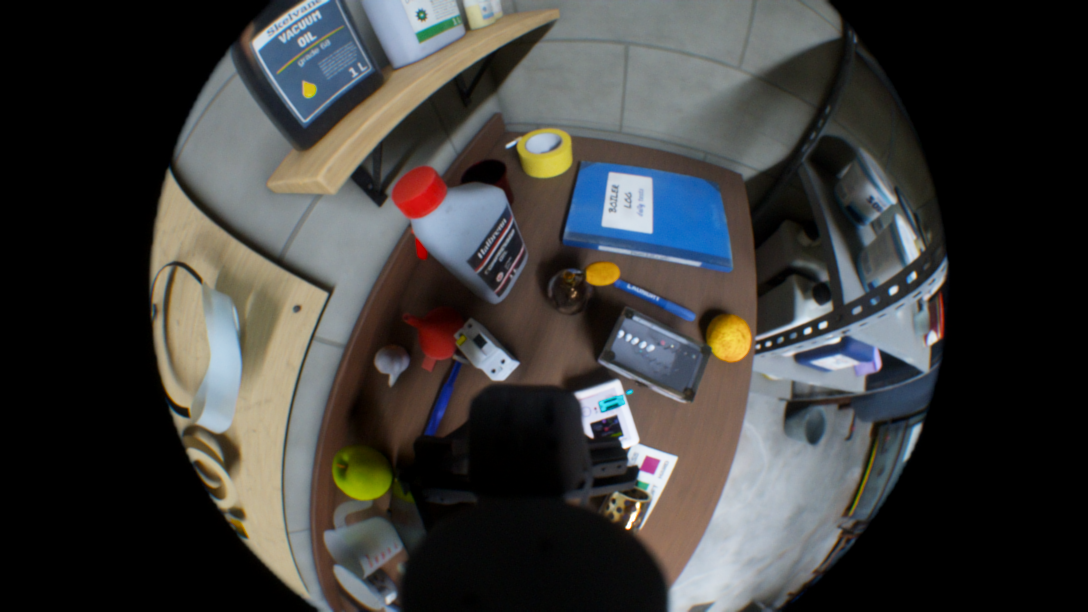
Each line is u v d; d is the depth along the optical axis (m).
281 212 0.179
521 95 0.498
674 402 0.288
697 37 0.247
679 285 0.353
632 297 0.355
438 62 0.153
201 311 0.077
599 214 0.404
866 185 0.173
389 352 0.313
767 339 0.389
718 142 0.429
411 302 0.400
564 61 0.389
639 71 0.361
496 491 0.074
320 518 0.198
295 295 0.210
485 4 0.197
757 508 0.684
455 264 0.249
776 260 0.486
